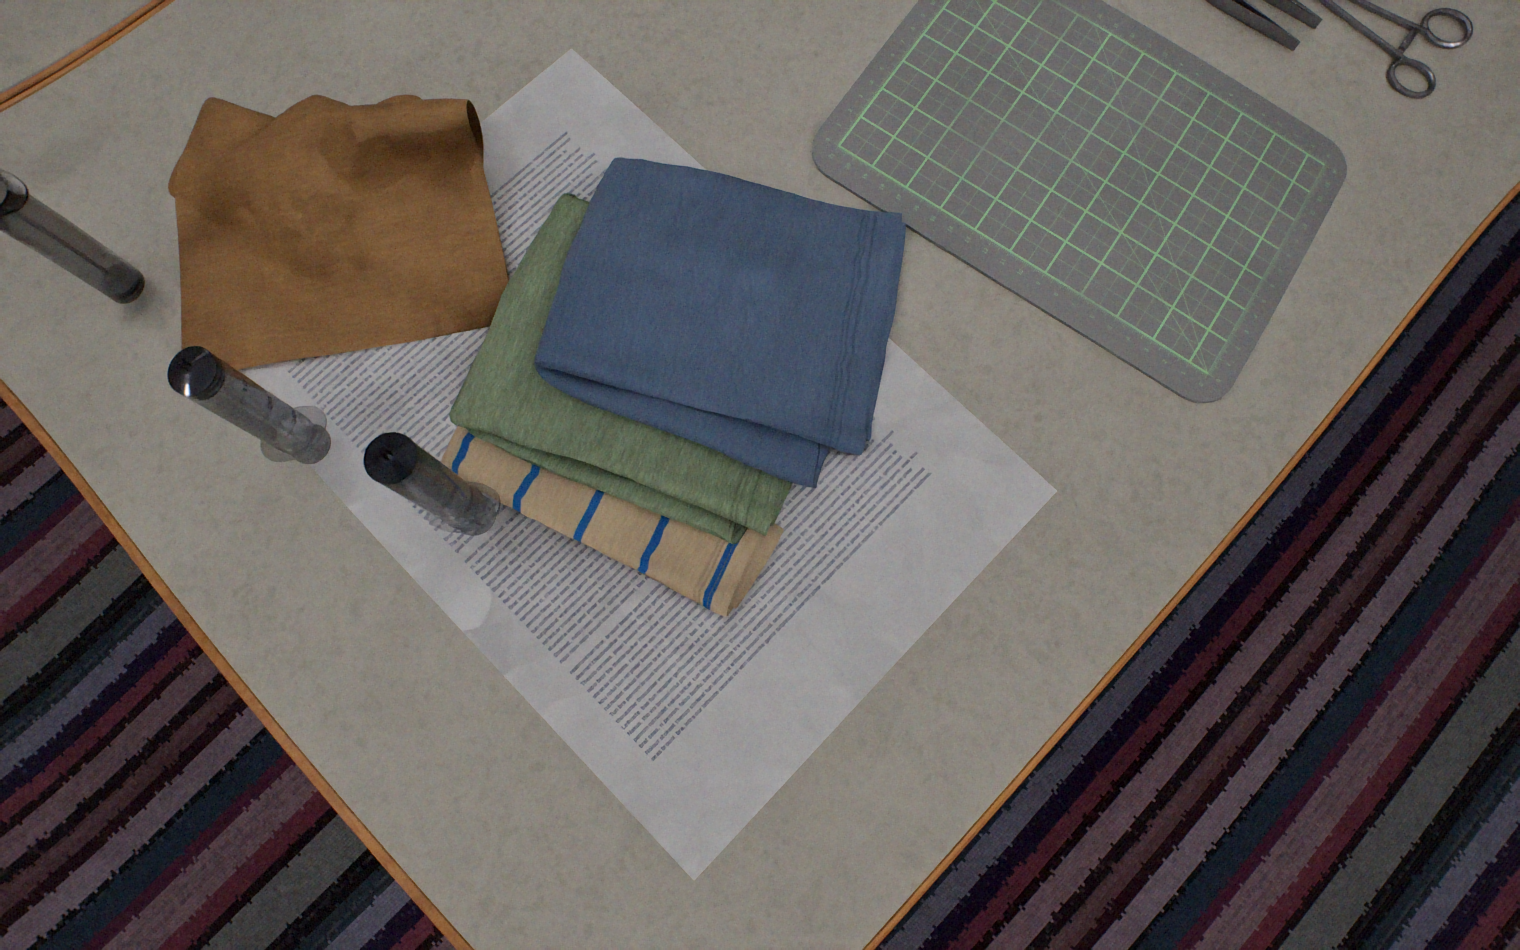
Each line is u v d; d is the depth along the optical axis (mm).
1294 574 1287
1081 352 564
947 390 557
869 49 609
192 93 595
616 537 515
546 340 513
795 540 535
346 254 549
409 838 495
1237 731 1238
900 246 569
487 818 498
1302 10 615
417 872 491
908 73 602
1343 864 1200
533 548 531
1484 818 1216
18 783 1193
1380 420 1341
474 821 498
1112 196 585
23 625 1239
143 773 1199
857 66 606
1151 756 1229
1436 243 587
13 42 600
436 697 512
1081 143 593
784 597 527
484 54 604
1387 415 1343
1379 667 1260
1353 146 601
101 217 574
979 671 520
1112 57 608
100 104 592
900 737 511
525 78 600
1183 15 621
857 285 552
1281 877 1196
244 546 528
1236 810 1215
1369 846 1205
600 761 505
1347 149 601
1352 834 1209
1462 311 1384
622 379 516
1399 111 609
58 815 1184
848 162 587
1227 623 1270
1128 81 604
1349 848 1205
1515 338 1376
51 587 1251
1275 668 1257
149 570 524
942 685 518
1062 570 534
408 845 494
